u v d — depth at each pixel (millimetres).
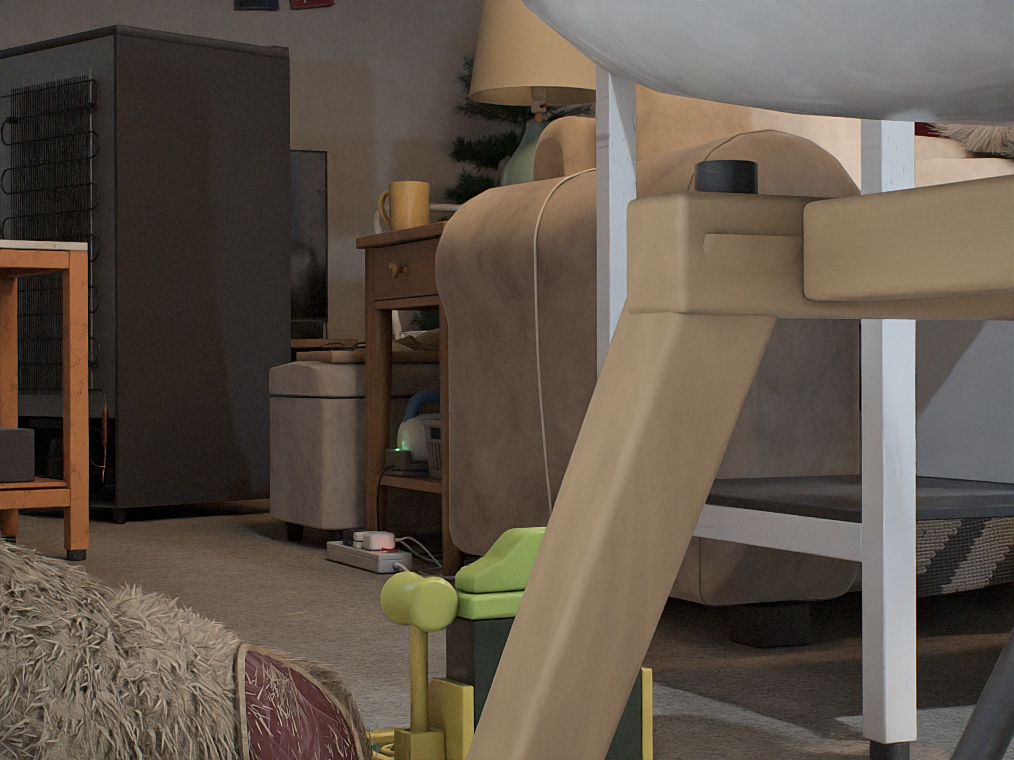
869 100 480
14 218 4799
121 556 3756
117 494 4518
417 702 1285
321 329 6077
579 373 2797
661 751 1819
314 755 1200
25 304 4765
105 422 4513
